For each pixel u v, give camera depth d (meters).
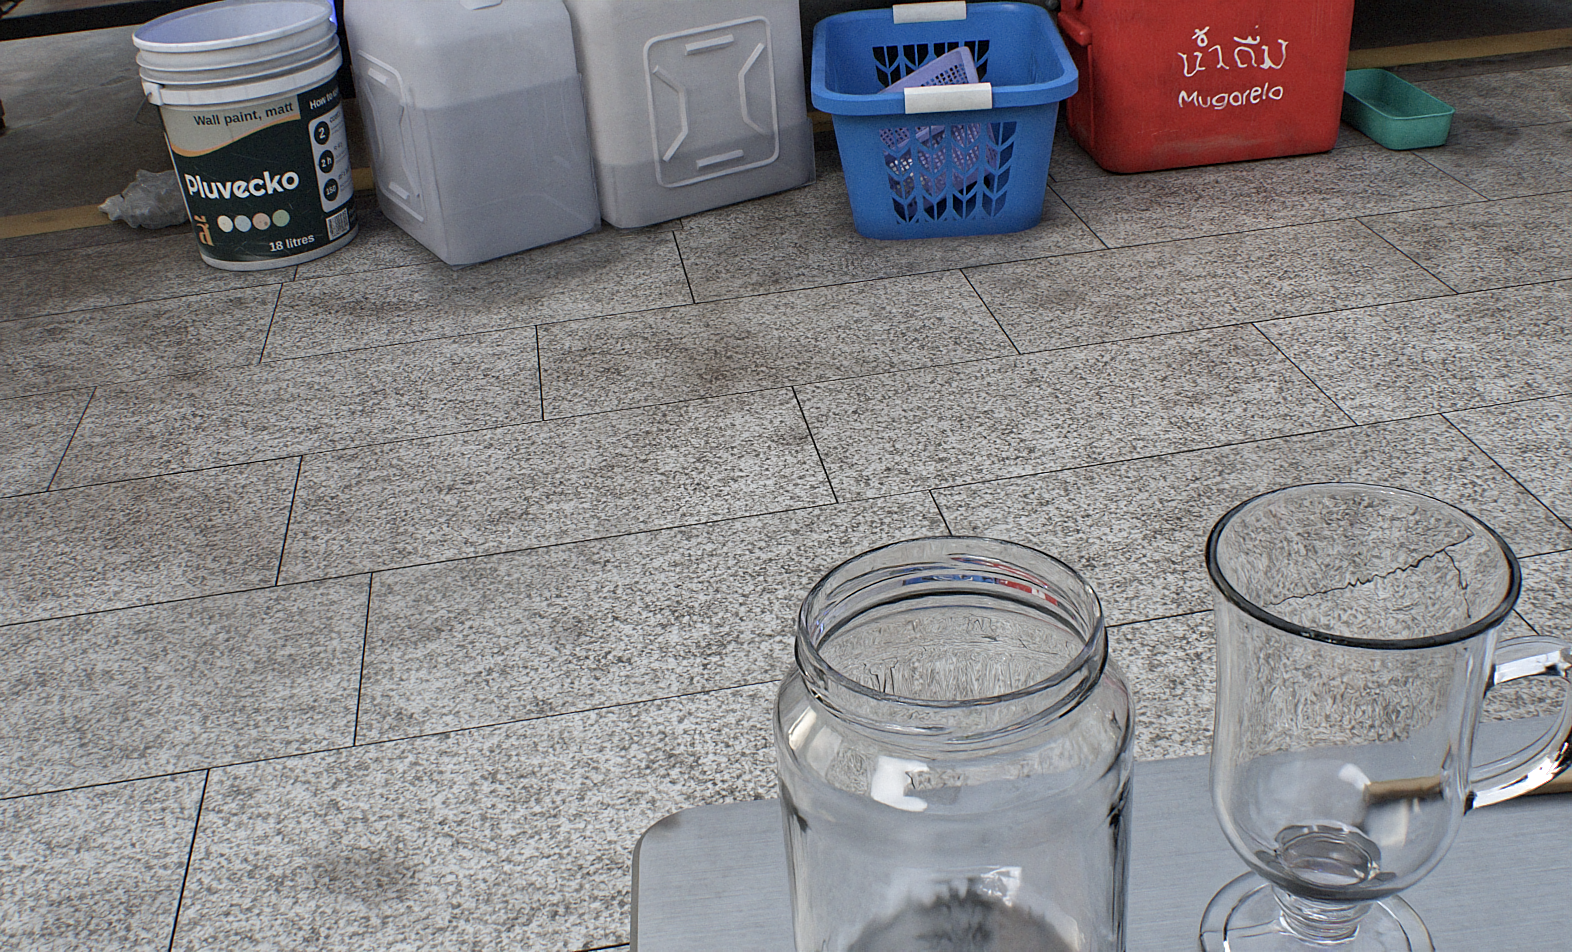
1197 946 0.497
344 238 2.617
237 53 2.384
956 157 2.456
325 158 2.538
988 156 2.462
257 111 2.433
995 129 2.803
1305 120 2.628
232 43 2.370
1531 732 0.572
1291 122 2.627
